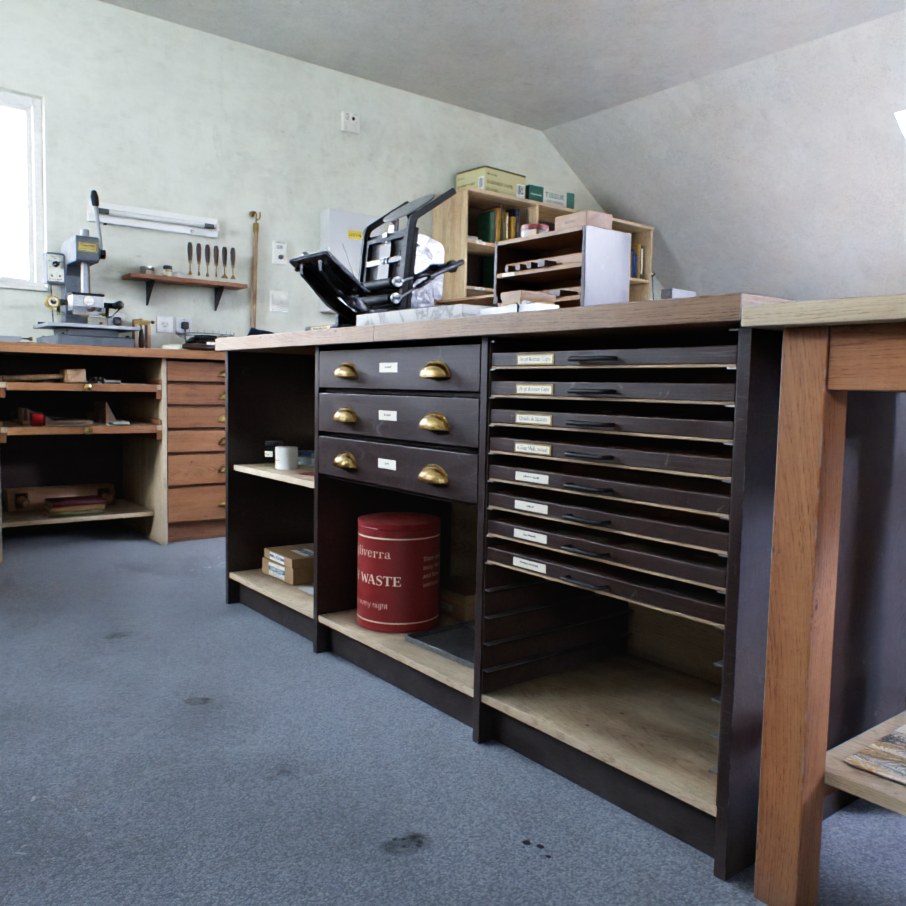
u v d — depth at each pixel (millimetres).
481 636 1664
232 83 4316
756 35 4111
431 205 2563
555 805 1441
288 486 2807
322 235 4676
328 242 4625
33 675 2019
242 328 4452
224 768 1553
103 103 3931
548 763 1576
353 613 2241
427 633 2054
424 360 1786
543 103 5154
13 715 1777
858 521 1406
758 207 5367
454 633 2073
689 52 4334
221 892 1175
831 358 1075
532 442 1533
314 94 4614
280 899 1162
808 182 4983
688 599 1268
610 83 4795
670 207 5773
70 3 3810
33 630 2379
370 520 2113
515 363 1563
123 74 3977
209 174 4276
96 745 1640
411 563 2064
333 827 1354
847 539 1386
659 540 1308
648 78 4706
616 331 1401
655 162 5450
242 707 1847
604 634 1897
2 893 1163
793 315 1068
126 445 4037
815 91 4406
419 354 1800
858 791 1126
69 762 1565
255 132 4415
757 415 1186
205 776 1520
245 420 2692
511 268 2187
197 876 1212
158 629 2414
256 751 1628
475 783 1515
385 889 1190
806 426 1101
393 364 1881
